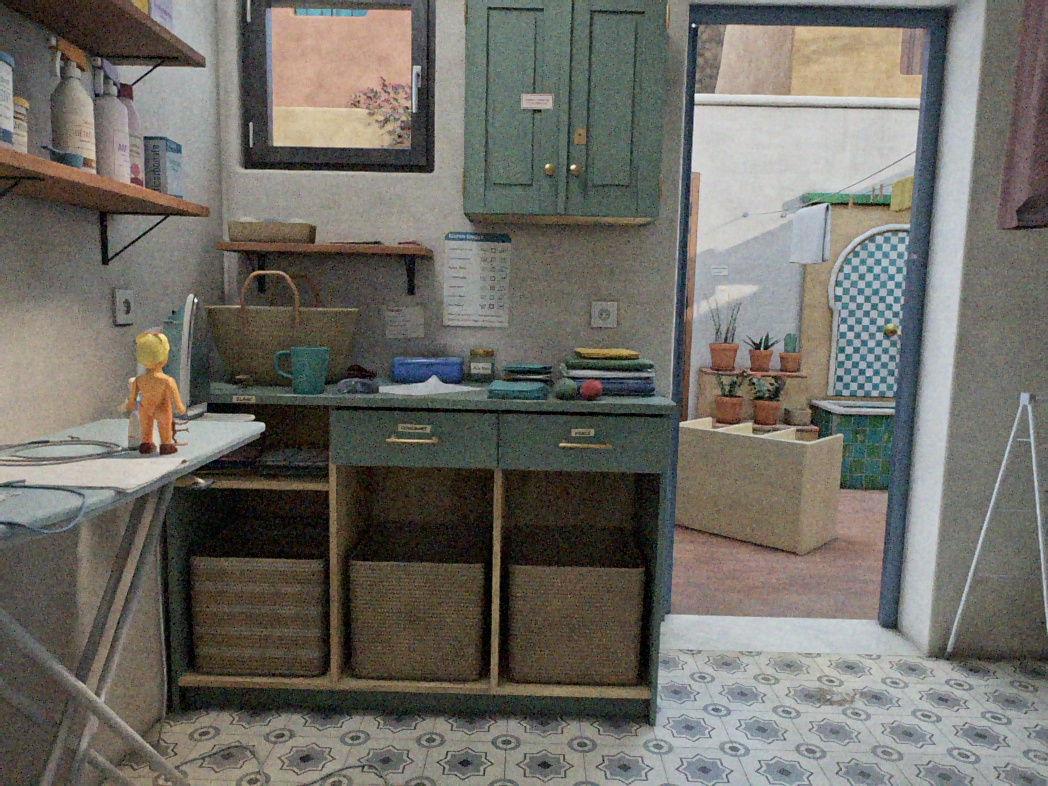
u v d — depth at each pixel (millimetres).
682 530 4105
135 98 1958
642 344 2560
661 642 2735
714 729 2183
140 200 1576
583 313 2551
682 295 2843
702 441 4043
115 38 1646
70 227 1697
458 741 2094
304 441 2604
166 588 2192
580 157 2237
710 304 5431
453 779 1927
